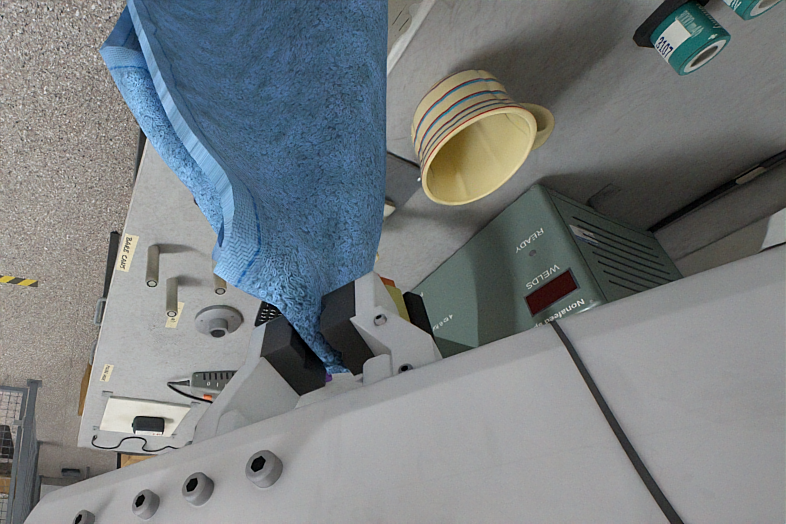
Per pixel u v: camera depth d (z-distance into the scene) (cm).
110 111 116.9
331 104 12.9
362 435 6.2
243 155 12.8
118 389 96.6
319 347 10.7
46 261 174.4
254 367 10.9
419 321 43.1
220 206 14.1
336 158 12.5
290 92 13.9
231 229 9.1
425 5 32.0
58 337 227.5
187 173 14.4
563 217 43.9
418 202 50.3
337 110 12.8
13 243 163.4
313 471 6.5
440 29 33.7
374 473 5.7
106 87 110.4
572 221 44.5
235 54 16.5
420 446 5.4
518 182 47.1
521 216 47.0
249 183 11.0
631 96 39.5
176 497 8.5
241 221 9.1
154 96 14.8
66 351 240.8
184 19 18.0
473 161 39.1
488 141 37.8
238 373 11.3
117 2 93.3
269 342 11.2
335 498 5.9
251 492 7.1
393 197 48.8
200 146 10.2
